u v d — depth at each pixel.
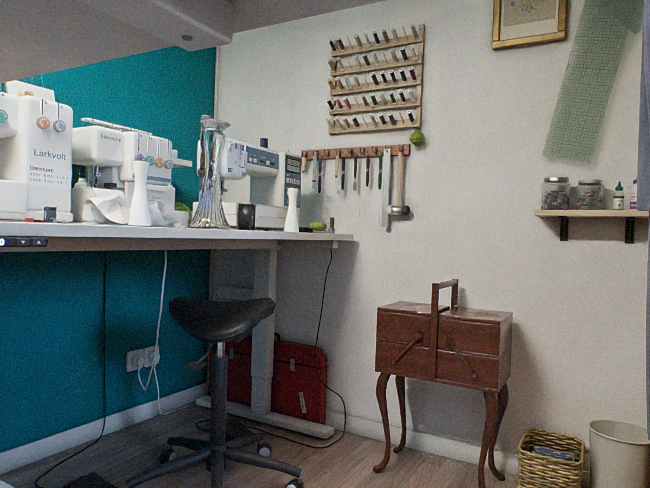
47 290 1.781
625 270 1.623
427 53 1.950
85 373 1.925
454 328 1.616
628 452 1.427
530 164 1.765
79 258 1.884
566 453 1.638
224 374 1.583
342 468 1.784
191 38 0.358
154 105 2.159
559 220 1.719
